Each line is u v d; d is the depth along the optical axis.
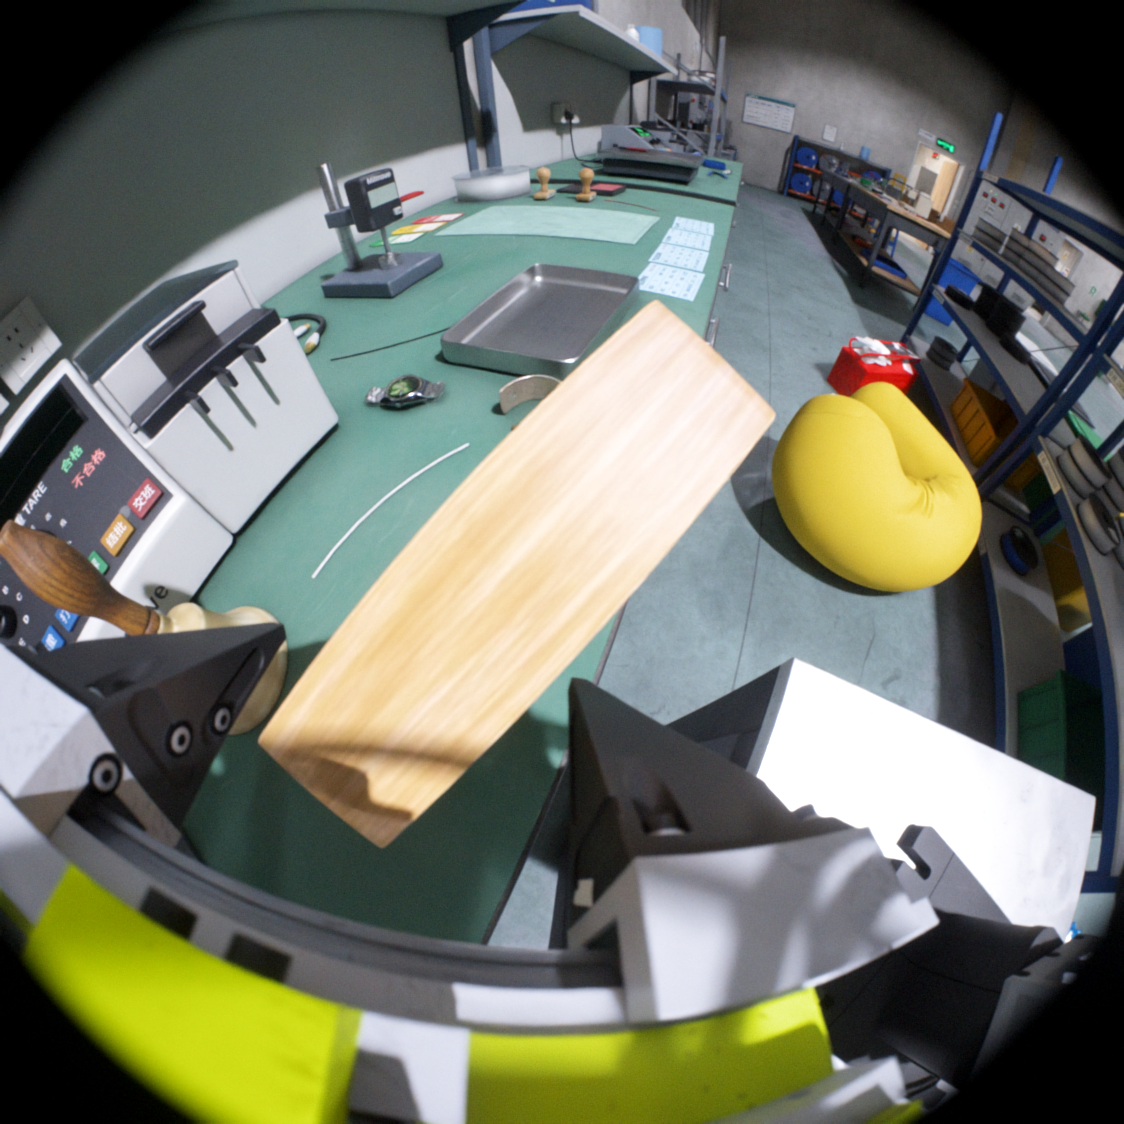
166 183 0.234
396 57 0.381
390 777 0.076
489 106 0.679
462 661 0.077
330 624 0.208
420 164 0.640
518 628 0.078
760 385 1.608
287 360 0.216
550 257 0.457
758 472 1.344
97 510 0.151
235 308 0.185
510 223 0.563
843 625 1.042
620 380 0.079
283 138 0.345
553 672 0.078
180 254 0.324
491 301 0.350
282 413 0.232
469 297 0.398
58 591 0.079
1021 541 0.921
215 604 0.217
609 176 0.872
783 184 4.831
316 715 0.074
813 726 0.173
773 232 3.124
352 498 0.254
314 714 0.074
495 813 0.160
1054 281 0.616
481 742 0.077
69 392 0.138
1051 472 0.673
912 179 4.189
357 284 0.414
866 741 0.165
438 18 0.358
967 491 0.882
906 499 0.850
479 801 0.163
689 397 0.080
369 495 0.254
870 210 2.093
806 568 1.145
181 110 0.170
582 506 0.079
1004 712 0.714
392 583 0.076
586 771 0.071
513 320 0.354
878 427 0.873
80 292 0.211
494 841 0.153
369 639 0.075
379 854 0.149
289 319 0.423
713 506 1.273
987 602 1.021
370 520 0.243
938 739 0.157
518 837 0.154
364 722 0.075
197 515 0.199
